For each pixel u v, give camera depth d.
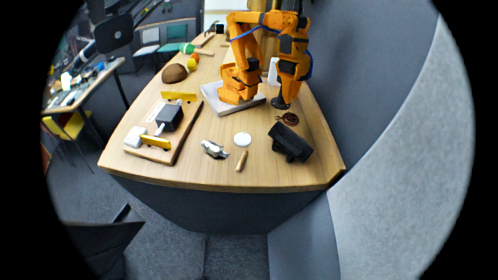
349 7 0.237
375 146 0.155
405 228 0.084
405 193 0.098
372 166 0.156
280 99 0.463
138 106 0.410
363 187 0.167
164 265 0.670
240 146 0.357
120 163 0.271
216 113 0.414
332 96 0.361
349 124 0.293
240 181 0.298
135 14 0.116
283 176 0.316
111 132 1.350
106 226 0.066
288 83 0.279
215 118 0.409
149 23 2.006
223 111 0.407
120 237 0.106
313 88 0.471
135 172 0.268
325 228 0.312
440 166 0.062
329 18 0.332
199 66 0.621
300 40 0.228
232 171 0.311
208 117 0.409
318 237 0.333
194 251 0.805
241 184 0.294
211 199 0.349
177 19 2.093
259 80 0.404
